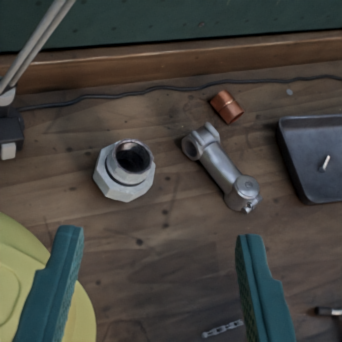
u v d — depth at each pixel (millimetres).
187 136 748
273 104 880
